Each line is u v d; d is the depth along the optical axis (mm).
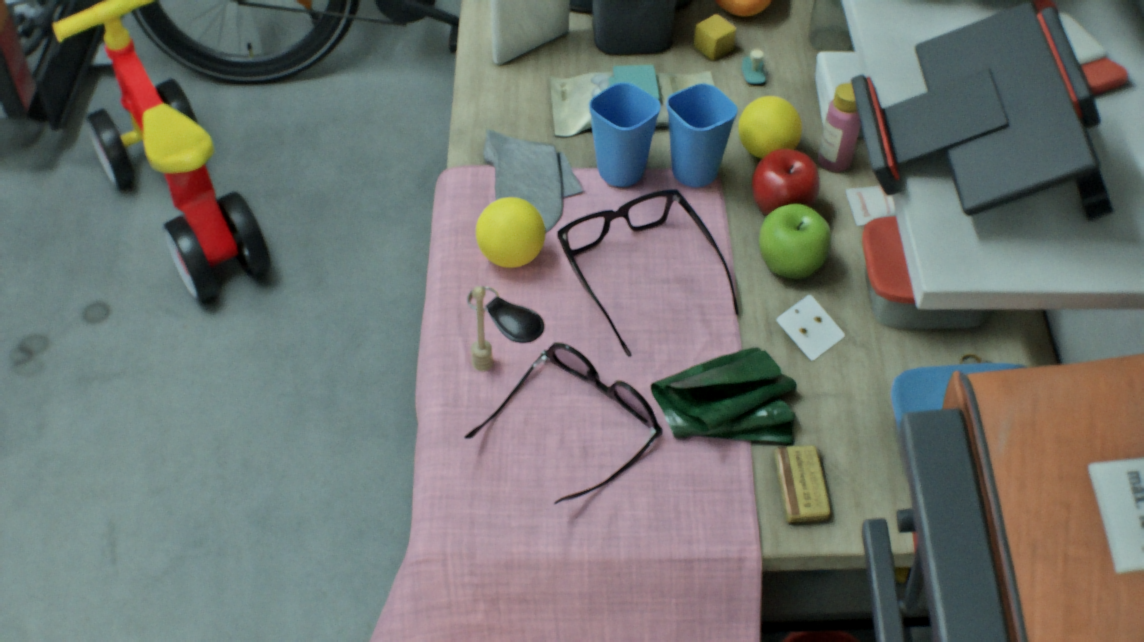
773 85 1507
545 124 1457
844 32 1576
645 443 1169
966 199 849
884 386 1228
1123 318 1102
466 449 1170
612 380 1227
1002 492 735
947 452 766
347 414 2168
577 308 1283
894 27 1011
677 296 1295
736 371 1198
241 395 2189
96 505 2040
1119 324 1111
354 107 2661
